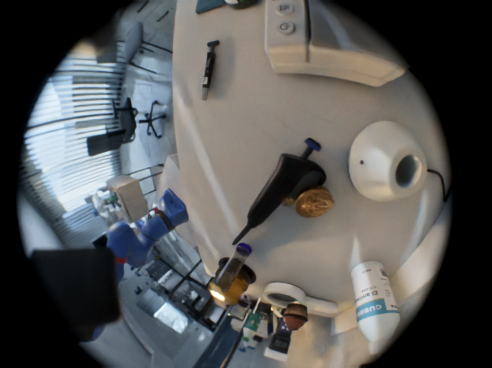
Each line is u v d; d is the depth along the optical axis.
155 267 4.157
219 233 0.279
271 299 0.276
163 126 1.432
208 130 0.186
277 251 0.221
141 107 1.511
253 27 0.086
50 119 0.692
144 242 0.464
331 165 0.127
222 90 0.148
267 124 0.144
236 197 0.214
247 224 0.209
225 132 0.175
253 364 0.711
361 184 0.097
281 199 0.154
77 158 1.679
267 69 0.112
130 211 0.958
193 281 1.397
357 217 0.129
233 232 0.255
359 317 0.082
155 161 1.824
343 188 0.128
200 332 2.265
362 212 0.123
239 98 0.144
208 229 0.293
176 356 1.686
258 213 0.176
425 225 0.067
